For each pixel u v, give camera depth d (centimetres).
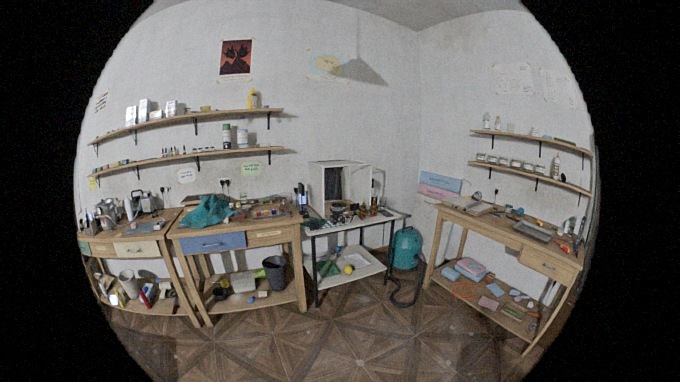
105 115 88.5
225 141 144.8
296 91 169.6
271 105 164.0
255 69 149.8
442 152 212.8
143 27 75.8
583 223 53.8
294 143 180.5
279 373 96.4
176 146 137.1
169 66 114.6
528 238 90.2
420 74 219.6
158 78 112.9
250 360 102.8
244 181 169.6
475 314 134.6
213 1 109.0
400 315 150.1
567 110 72.2
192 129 140.3
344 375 98.1
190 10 101.5
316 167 167.2
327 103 183.8
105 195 106.2
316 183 171.0
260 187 176.7
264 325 137.7
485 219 125.1
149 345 76.2
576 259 50.2
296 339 127.5
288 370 99.8
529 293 115.9
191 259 154.3
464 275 166.3
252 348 113.6
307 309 159.9
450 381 79.0
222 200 148.2
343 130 196.8
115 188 112.7
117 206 116.2
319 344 124.2
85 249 54.9
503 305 116.0
